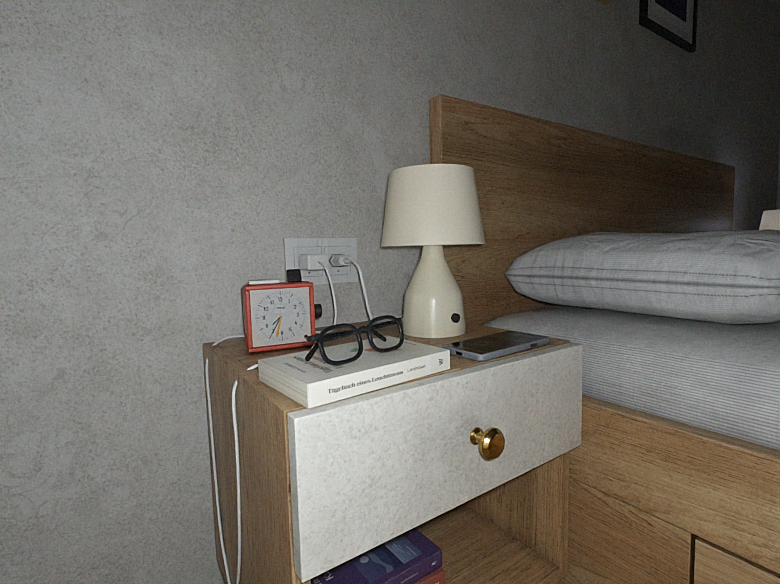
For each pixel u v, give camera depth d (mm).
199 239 669
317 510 368
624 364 629
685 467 531
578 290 763
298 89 746
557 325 756
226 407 551
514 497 691
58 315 575
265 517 437
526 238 1030
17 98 539
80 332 590
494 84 1022
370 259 851
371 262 853
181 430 670
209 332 686
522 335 607
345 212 813
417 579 575
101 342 604
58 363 578
